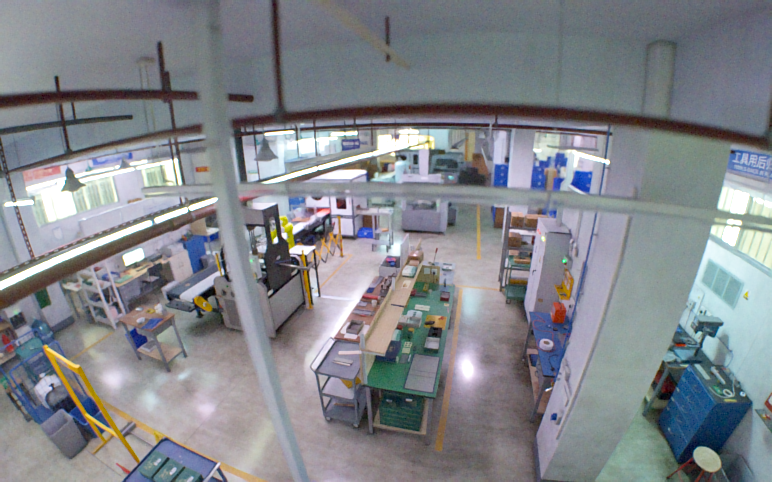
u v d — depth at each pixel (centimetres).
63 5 19.2
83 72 139.9
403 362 336.0
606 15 107.7
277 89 102.6
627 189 168.3
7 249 404.4
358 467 300.4
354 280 705.6
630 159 163.9
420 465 301.4
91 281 500.7
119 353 451.1
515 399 377.8
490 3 113.8
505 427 339.3
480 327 529.1
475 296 627.6
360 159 580.2
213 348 479.7
